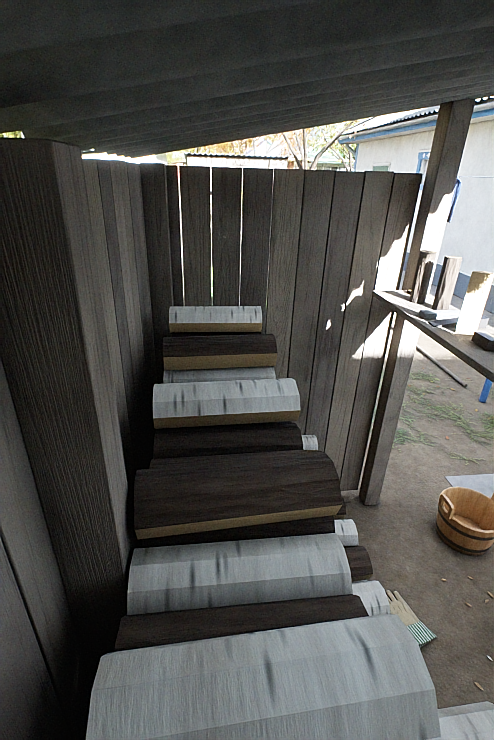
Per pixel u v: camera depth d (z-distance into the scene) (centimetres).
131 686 37.2
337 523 147.7
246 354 113.9
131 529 63.6
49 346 40.9
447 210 162.9
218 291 176.2
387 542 212.7
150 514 59.2
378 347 198.3
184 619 51.9
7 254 36.5
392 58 48.1
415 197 167.7
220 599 56.7
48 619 51.6
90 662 66.1
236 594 57.0
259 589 57.5
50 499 49.8
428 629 171.5
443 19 34.7
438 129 154.5
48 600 51.7
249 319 140.0
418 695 38.3
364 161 1018.3
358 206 166.8
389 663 39.9
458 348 117.0
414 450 285.1
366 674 39.1
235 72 45.8
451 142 151.4
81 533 53.0
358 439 223.6
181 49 32.8
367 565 133.5
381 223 170.9
